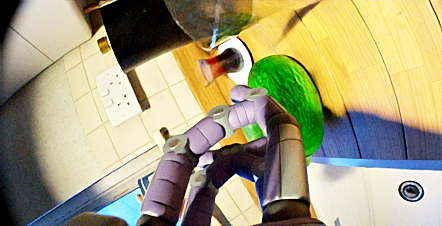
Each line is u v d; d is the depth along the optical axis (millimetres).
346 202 417
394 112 131
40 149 291
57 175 308
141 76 423
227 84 435
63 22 236
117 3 138
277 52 243
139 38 160
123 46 154
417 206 289
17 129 255
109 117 356
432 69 79
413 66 95
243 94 150
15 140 248
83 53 358
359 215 445
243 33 282
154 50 187
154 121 428
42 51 246
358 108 172
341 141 218
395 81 118
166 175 99
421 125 106
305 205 67
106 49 275
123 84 374
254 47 279
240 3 206
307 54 200
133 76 415
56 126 322
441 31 59
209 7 187
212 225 430
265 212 71
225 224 475
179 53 454
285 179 76
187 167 112
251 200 502
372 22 110
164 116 439
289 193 70
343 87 179
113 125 358
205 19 195
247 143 168
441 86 76
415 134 115
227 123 134
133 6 143
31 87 284
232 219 475
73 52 344
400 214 352
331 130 227
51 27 217
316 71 202
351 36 138
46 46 246
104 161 367
